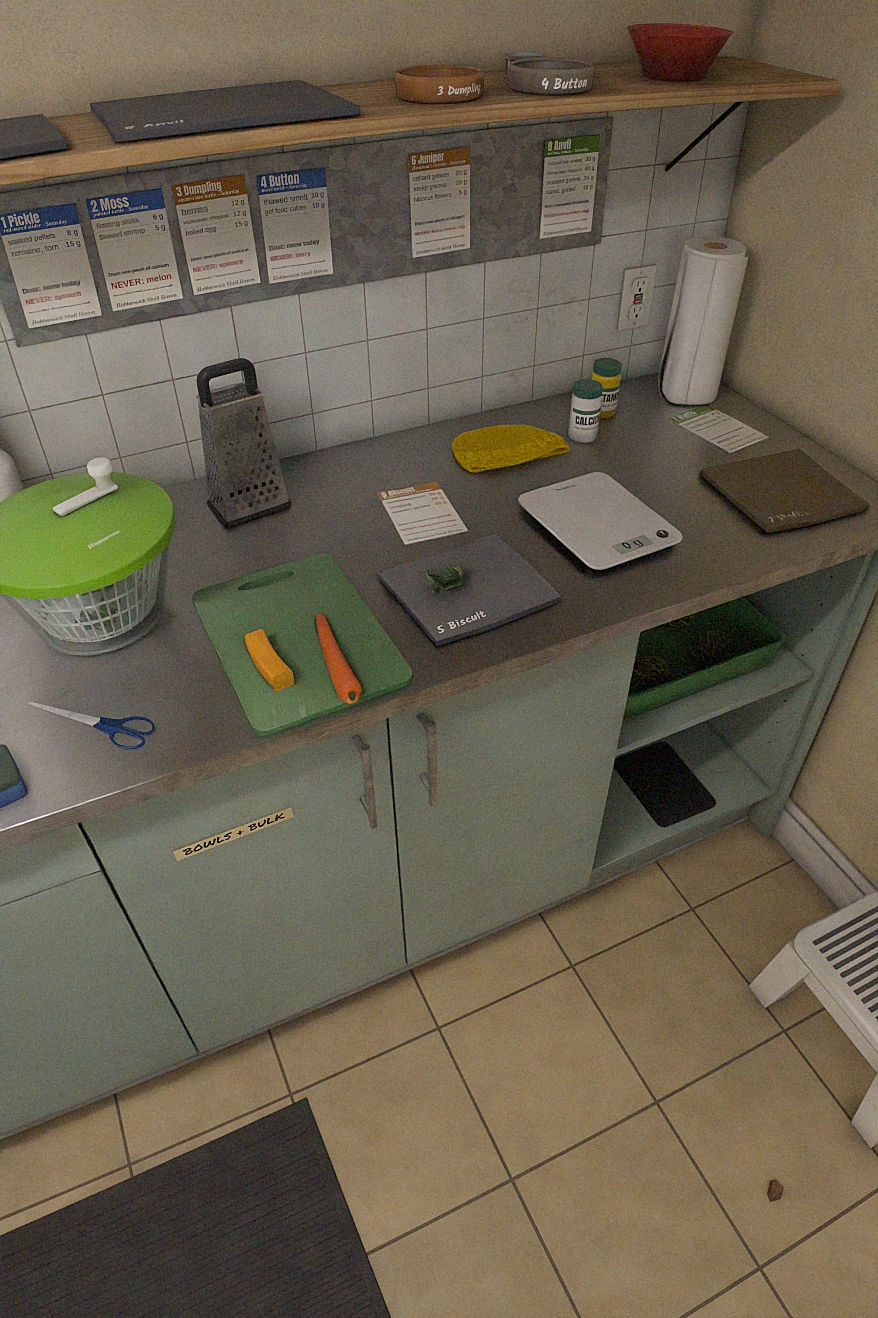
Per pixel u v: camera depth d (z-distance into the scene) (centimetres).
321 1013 168.7
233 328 130.0
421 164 125.4
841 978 148.7
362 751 108.8
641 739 151.3
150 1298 132.7
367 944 148.7
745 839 197.9
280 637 112.1
